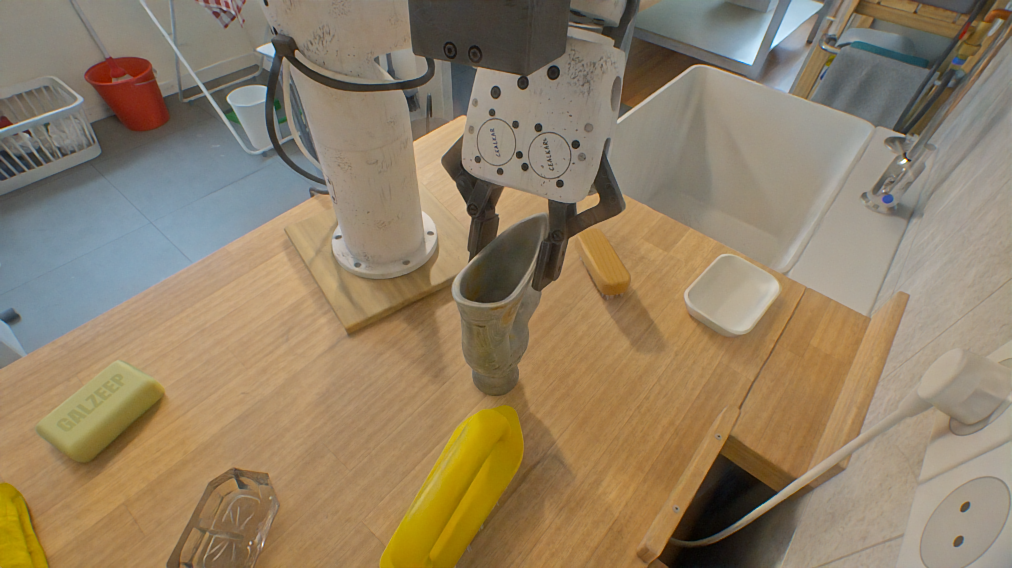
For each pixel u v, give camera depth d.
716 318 0.527
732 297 0.548
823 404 0.468
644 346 0.507
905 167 0.679
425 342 0.502
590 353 0.499
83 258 1.808
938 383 0.248
